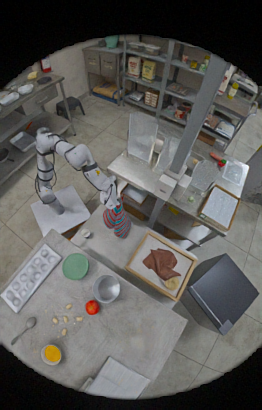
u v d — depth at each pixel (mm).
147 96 2489
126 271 1063
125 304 718
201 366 1287
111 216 947
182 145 553
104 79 2947
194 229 1307
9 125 1990
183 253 1048
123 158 1132
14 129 2093
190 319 1472
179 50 1913
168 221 1322
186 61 1906
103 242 1135
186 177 720
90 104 2792
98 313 694
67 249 805
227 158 1208
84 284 742
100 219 1207
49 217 1352
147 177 1075
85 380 569
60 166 2141
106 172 2140
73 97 2431
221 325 1071
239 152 2502
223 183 1097
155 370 606
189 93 2220
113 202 735
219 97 1657
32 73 1618
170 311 715
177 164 634
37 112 2258
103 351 630
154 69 2111
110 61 2140
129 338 659
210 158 1191
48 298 704
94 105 2782
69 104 2335
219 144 2316
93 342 642
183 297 1380
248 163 1949
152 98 2472
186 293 1249
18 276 716
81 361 605
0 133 1937
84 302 709
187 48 1837
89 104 2791
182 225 1315
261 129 2893
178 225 1313
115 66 2178
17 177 2032
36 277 731
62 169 2121
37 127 2131
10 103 1370
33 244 1682
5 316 648
